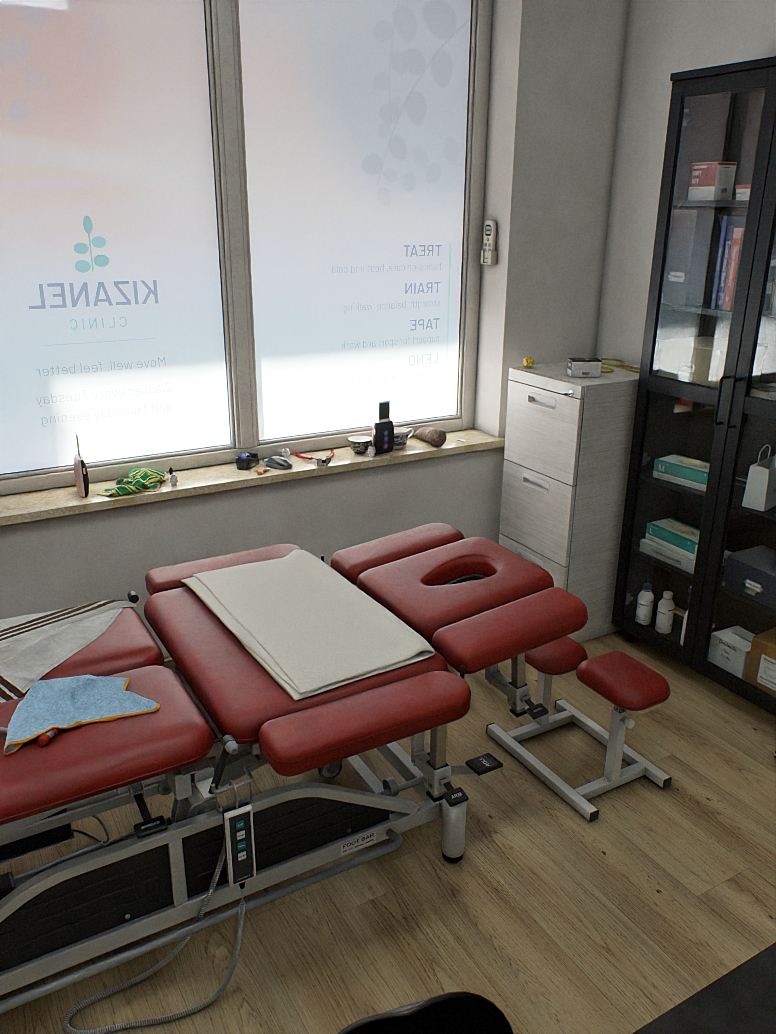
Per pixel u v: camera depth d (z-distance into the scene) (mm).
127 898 1787
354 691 1794
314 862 2015
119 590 2799
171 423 2914
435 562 2359
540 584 2218
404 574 2303
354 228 3037
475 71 3067
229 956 1903
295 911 2027
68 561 2681
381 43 2879
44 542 2624
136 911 1810
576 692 2960
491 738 2698
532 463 3189
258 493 2951
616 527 3201
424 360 3363
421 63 2974
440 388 3444
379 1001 1799
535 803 2404
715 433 2717
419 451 3217
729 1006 981
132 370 2791
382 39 2876
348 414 3262
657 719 2807
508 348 3314
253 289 2916
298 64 2760
